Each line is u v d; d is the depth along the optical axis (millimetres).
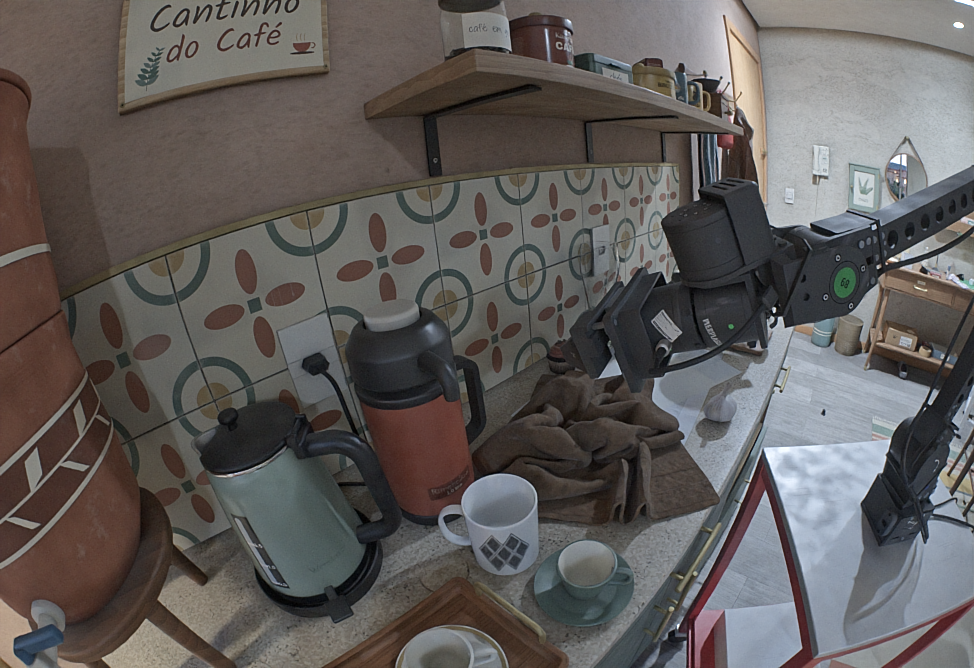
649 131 1017
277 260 449
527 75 354
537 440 533
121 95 233
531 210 747
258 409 362
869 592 273
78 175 231
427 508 468
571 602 356
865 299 2143
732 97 1510
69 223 238
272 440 316
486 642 312
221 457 290
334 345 527
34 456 117
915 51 1060
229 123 357
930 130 1263
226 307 413
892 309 1972
